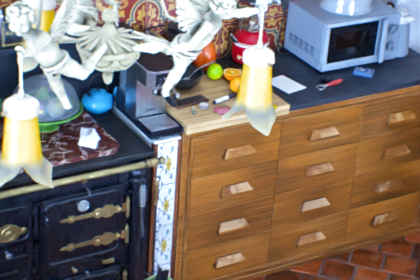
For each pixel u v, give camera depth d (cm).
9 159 212.9
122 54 231.0
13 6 213.2
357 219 560.8
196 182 496.7
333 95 515.6
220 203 509.4
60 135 470.3
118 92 491.6
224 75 515.5
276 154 513.6
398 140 550.7
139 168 460.7
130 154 463.9
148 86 465.9
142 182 469.6
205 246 516.4
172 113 484.5
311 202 536.6
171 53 238.3
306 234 545.8
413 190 572.6
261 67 237.8
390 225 575.5
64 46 485.0
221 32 538.2
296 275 545.2
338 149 532.5
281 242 540.5
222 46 542.2
